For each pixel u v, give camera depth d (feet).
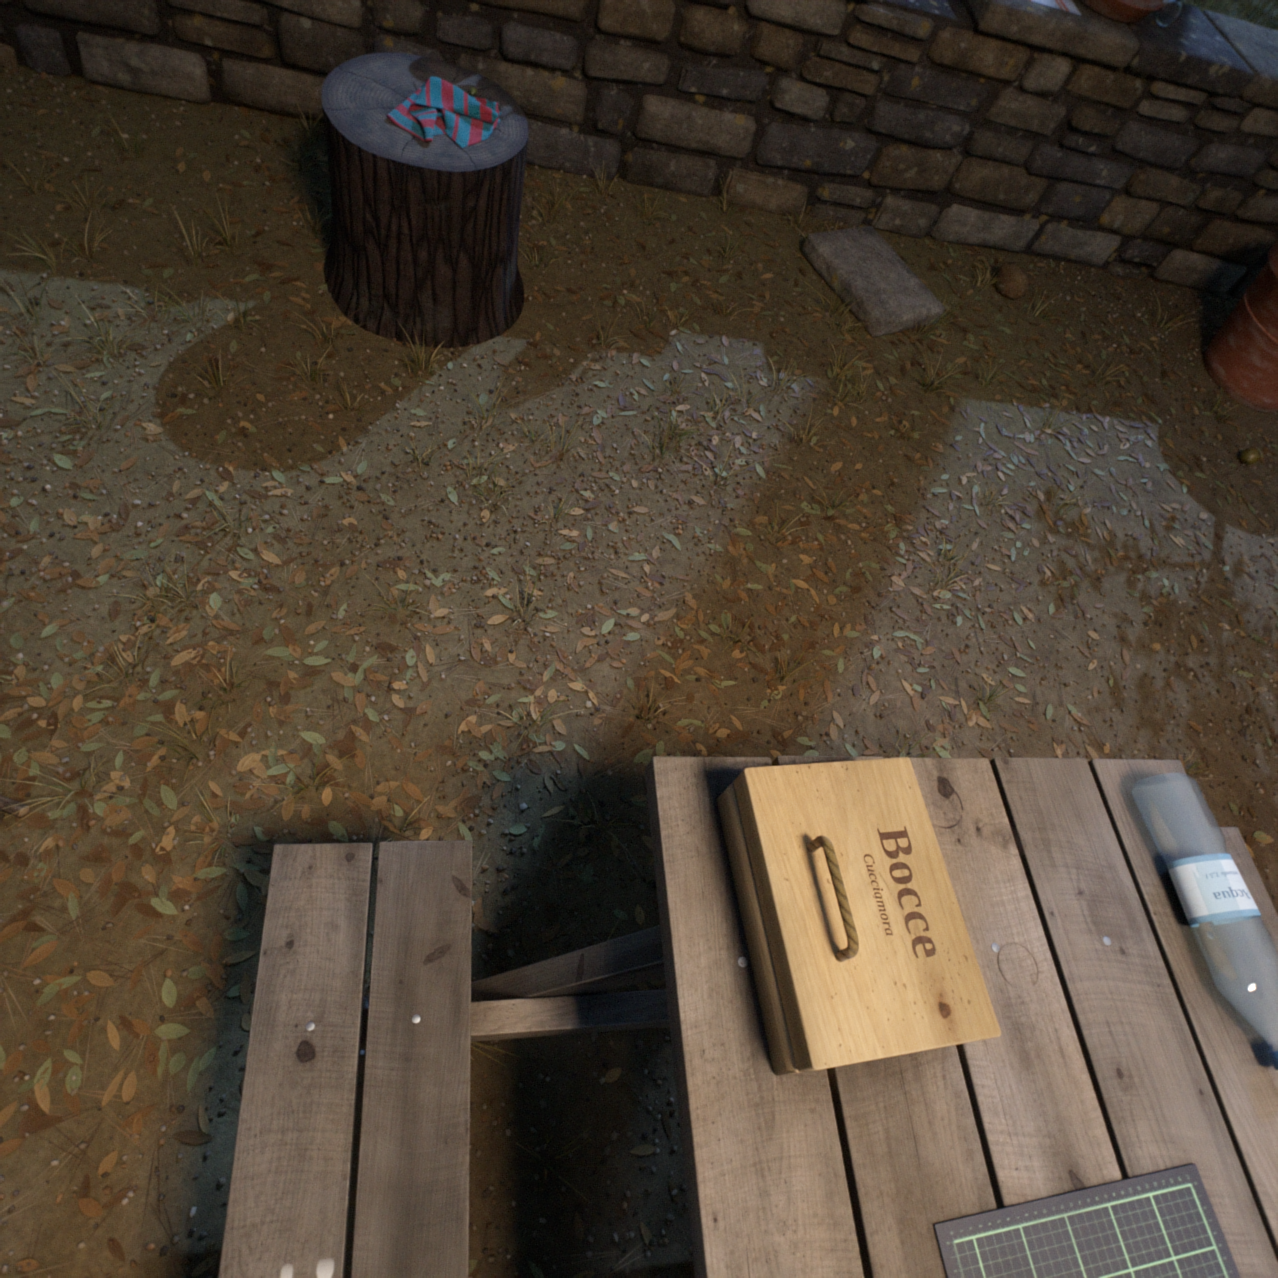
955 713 6.400
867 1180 2.382
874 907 2.493
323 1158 2.907
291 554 5.719
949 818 3.057
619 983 3.326
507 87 8.025
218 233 6.855
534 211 8.301
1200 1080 2.778
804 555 6.849
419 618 5.714
